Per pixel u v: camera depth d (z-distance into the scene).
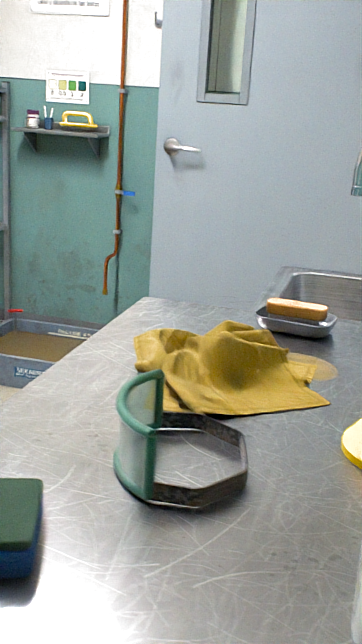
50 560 0.580
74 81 3.256
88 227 3.427
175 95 2.961
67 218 3.443
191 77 2.926
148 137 3.241
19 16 3.251
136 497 0.676
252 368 0.955
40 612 0.523
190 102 2.953
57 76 3.271
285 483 0.717
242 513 0.661
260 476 0.727
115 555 0.591
